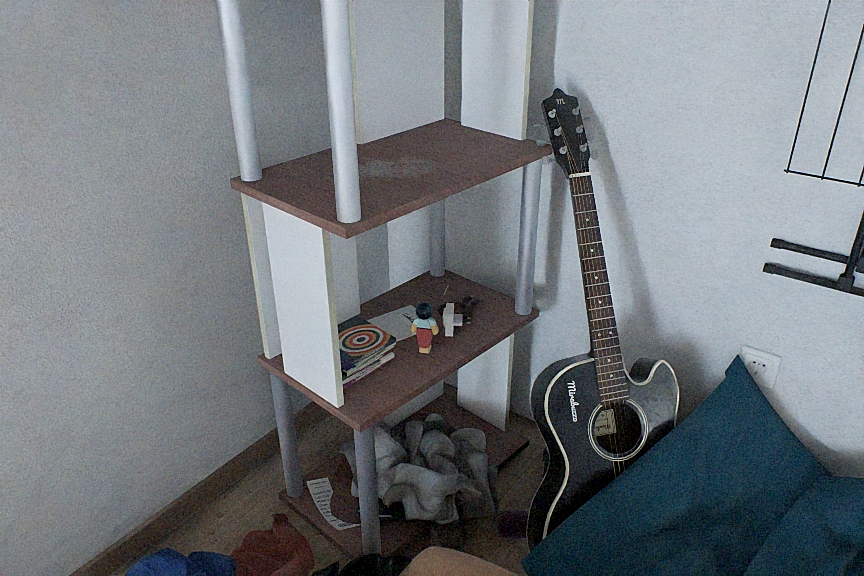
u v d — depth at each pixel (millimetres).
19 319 1221
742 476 1377
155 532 1599
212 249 1517
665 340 1609
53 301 1261
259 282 1375
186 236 1453
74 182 1229
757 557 1272
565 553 1308
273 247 1271
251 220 1312
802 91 1244
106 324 1361
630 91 1427
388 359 1436
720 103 1333
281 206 1195
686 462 1336
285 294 1303
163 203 1386
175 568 1352
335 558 1563
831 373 1413
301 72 1575
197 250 1486
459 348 1492
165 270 1435
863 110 1201
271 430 1844
